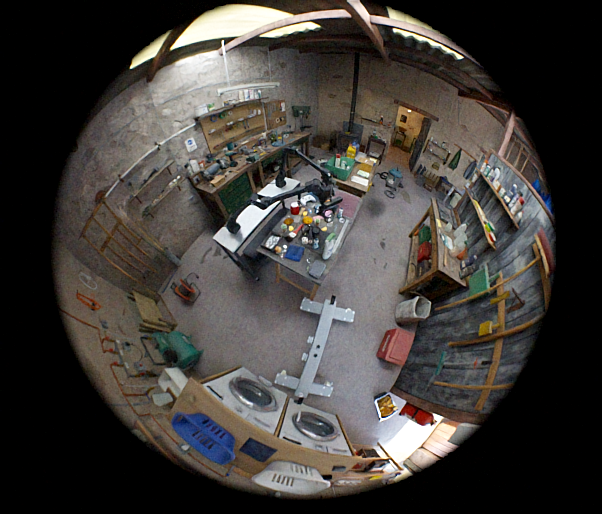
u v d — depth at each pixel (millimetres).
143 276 1296
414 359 1017
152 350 764
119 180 561
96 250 454
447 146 2043
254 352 1346
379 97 2196
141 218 1126
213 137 1553
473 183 900
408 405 553
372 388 1034
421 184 3033
